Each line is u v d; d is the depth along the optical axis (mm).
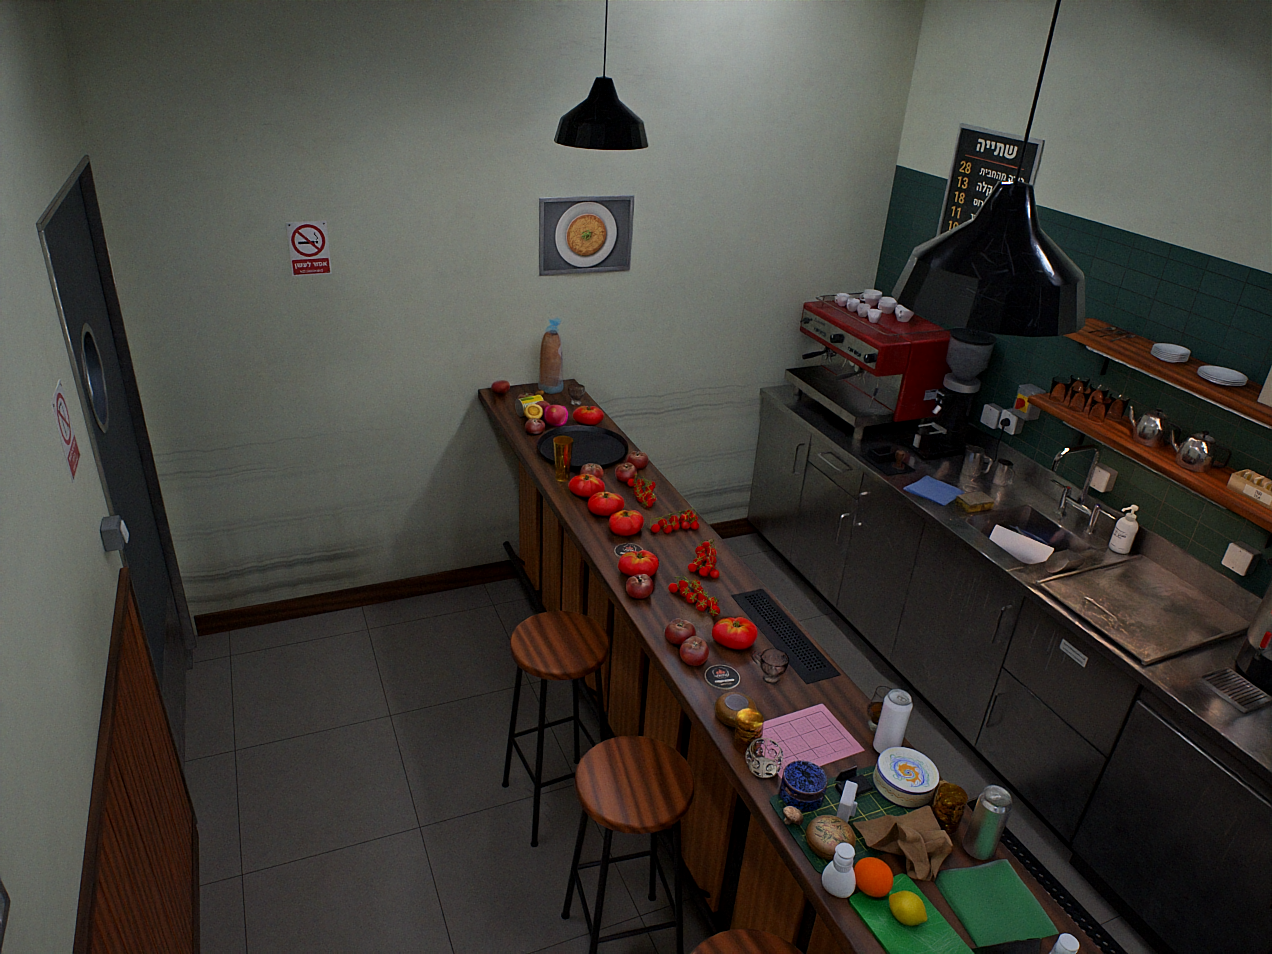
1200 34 2838
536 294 3883
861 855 1871
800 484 4404
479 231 3657
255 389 3600
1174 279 3060
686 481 4696
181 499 3690
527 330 3946
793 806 1968
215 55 3012
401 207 3492
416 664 3918
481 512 4294
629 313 4103
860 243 4420
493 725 3617
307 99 3187
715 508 4863
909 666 3806
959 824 1935
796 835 1909
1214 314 2945
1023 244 1296
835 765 2099
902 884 1803
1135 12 3034
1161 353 2967
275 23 3037
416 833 3129
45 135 2336
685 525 2989
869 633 4044
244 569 3949
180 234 3229
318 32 3101
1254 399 2709
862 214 4345
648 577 2653
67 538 1966
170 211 3182
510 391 3963
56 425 2020
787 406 4384
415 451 4008
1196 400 3050
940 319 1318
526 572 4360
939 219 4075
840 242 4371
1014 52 3539
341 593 4182
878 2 3859
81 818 1714
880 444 4056
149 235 3191
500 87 3426
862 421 4014
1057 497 3659
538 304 3909
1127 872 2860
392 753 3453
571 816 3234
